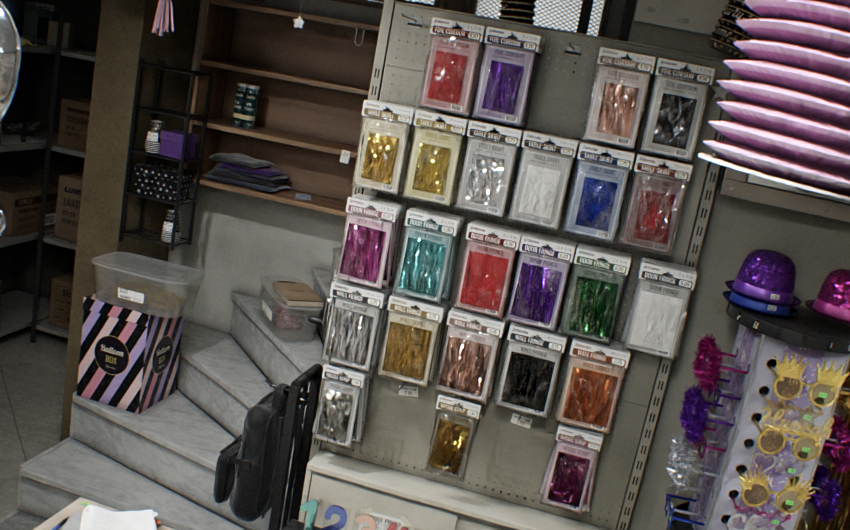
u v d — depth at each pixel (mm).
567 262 2396
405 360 2554
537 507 2664
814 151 660
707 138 2360
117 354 3521
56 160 5756
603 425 2444
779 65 687
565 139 2352
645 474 2644
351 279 2561
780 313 2083
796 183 672
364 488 2665
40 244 5309
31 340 5449
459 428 2551
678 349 2384
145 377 3537
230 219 4010
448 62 2372
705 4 2364
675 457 2299
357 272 2546
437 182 2434
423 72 2523
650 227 2310
